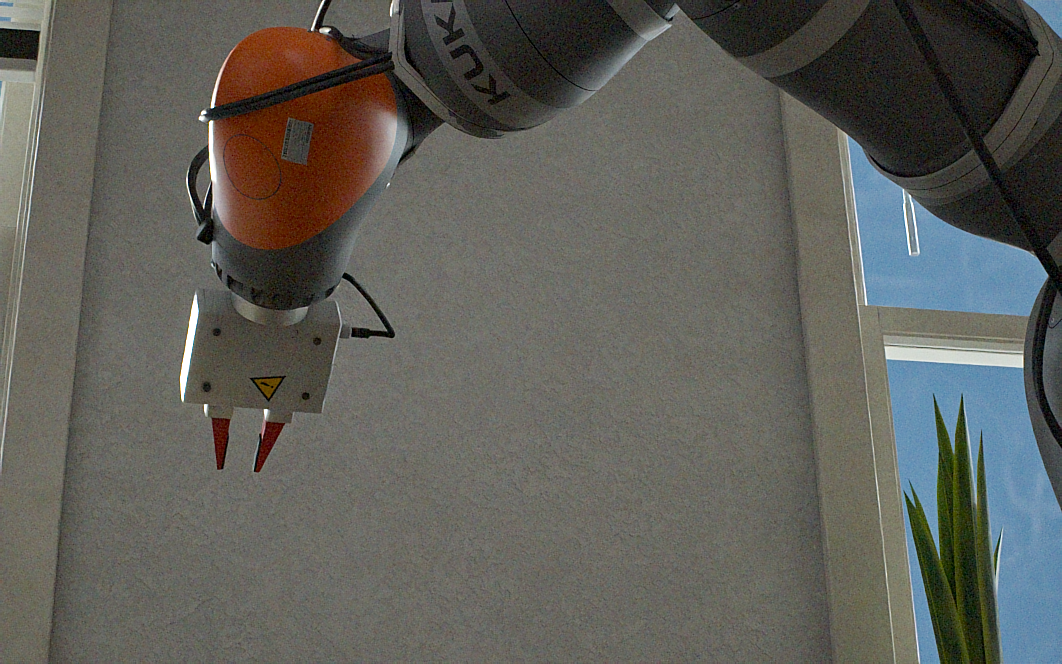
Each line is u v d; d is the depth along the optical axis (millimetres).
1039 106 1143
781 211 2292
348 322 2120
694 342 2187
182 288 2103
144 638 1915
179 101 2213
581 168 2269
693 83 2356
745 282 2237
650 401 2142
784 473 2131
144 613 1927
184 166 2174
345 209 1353
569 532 2052
